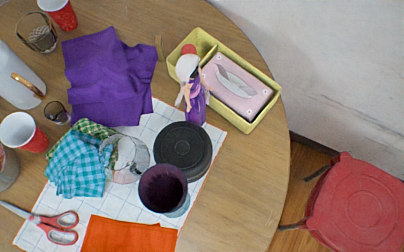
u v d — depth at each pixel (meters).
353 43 0.876
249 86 0.803
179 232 0.765
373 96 1.040
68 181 0.770
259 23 0.976
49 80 0.884
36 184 0.801
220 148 0.824
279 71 1.154
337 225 1.059
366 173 1.109
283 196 0.789
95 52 0.901
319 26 0.878
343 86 1.065
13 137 0.769
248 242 0.758
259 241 0.759
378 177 1.104
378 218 1.065
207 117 0.850
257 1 0.899
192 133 0.727
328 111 1.247
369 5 0.745
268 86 0.831
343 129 1.319
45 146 0.814
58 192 0.778
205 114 0.785
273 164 0.812
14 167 0.784
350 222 1.062
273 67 1.149
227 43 0.915
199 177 0.753
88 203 0.786
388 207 1.075
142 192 0.606
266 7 0.904
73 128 0.804
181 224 0.770
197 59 0.577
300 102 1.281
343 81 1.042
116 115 0.838
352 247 1.039
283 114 0.851
